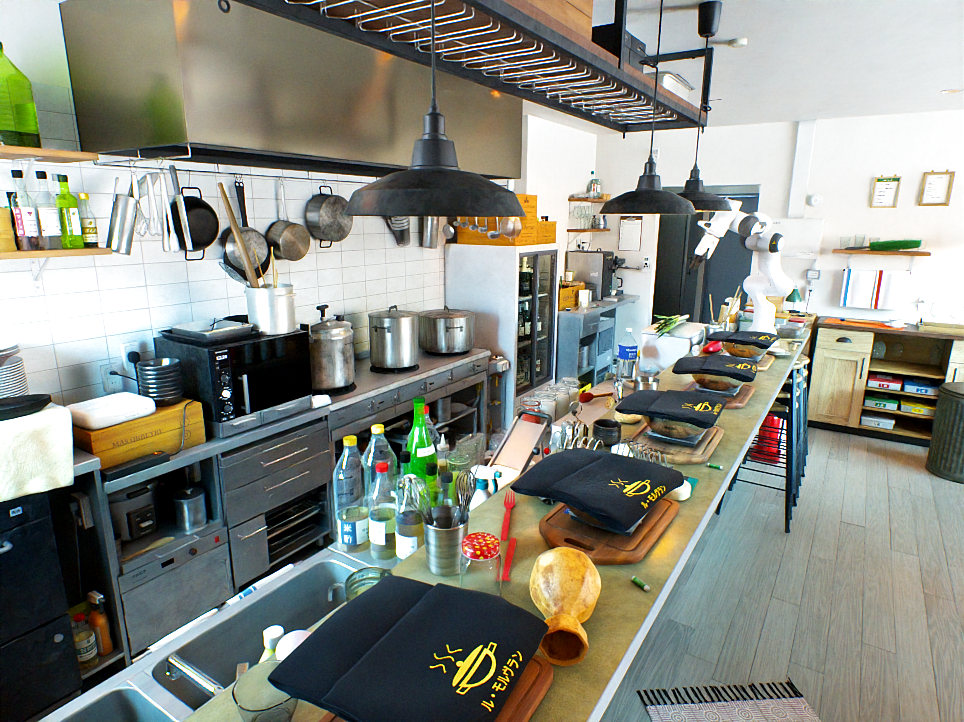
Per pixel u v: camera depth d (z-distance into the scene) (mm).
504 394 4416
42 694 1968
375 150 2696
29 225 2038
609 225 5915
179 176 2715
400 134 2820
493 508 1483
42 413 1922
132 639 2234
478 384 4139
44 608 1937
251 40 2109
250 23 2096
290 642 935
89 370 2507
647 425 2028
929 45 2715
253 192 3048
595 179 5782
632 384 3303
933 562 3015
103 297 2514
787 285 3210
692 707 2110
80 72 2249
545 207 5109
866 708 2115
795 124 4879
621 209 1823
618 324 6072
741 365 2351
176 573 2350
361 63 2554
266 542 2705
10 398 1971
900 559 3039
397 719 685
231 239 2888
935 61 2991
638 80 2027
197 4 1931
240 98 2104
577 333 4815
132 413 2169
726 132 5171
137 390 2689
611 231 5916
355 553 1638
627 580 1193
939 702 2143
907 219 4600
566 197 5427
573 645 975
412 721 682
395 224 3866
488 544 1085
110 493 2274
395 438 3574
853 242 4822
